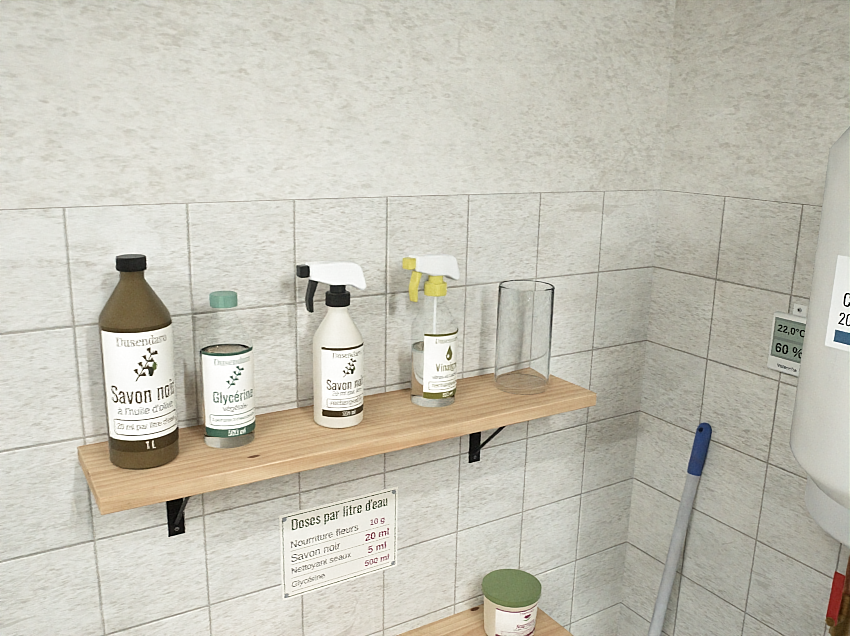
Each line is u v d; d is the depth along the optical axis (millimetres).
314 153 1079
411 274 1204
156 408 913
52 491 982
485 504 1393
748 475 1358
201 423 1072
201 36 964
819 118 1179
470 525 1384
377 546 1281
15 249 900
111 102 925
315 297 1124
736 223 1325
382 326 1196
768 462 1321
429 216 1199
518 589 1335
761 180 1278
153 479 900
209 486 918
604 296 1441
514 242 1299
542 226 1324
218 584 1139
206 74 978
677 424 1486
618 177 1400
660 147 1442
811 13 1169
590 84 1318
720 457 1406
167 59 949
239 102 1008
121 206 955
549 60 1261
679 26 1383
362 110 1104
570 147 1324
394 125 1136
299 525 1191
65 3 875
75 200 927
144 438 912
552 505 1488
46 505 982
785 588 1315
